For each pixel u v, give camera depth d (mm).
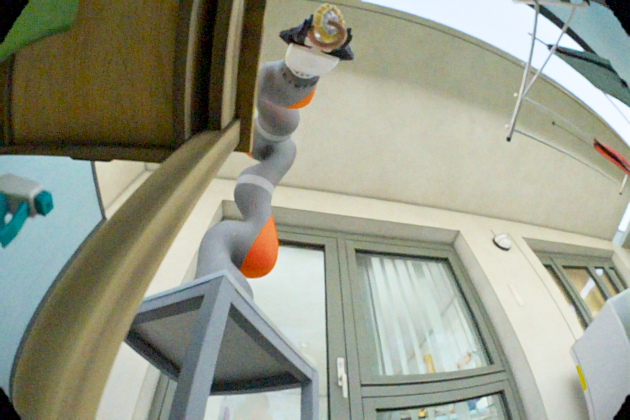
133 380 931
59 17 115
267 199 958
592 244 2734
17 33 63
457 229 2417
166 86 330
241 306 471
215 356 354
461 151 2370
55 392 75
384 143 2354
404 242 2420
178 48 288
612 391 542
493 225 2606
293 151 1076
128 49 294
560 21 471
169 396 1060
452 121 2227
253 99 451
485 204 2664
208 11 331
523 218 2758
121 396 844
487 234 2433
